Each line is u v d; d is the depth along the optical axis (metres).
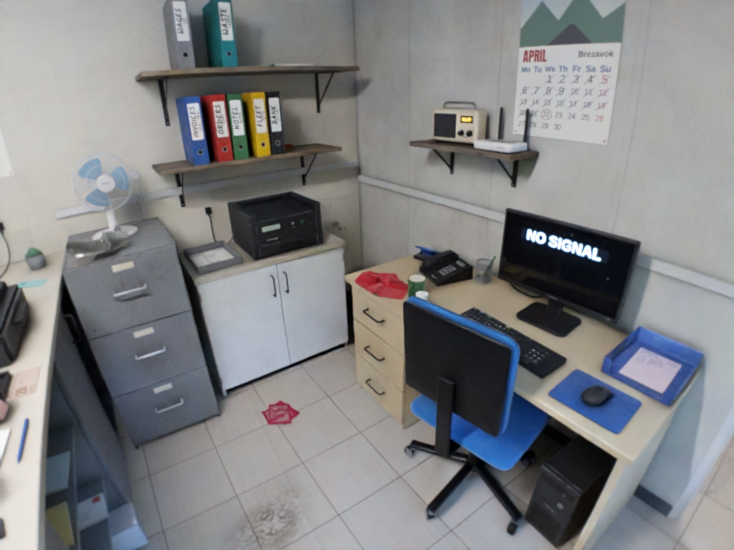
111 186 1.657
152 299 1.663
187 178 2.090
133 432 1.808
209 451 1.872
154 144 1.934
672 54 1.058
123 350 1.658
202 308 1.961
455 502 1.600
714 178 1.064
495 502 1.587
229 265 2.003
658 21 1.058
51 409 1.143
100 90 1.706
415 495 1.641
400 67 2.084
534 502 1.419
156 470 1.758
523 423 1.403
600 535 1.365
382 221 2.629
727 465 1.604
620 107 1.244
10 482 0.647
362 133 2.546
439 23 1.778
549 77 1.422
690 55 1.017
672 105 1.106
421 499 1.622
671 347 1.275
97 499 1.217
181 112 1.831
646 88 1.155
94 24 1.590
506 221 1.559
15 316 1.092
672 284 1.254
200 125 1.773
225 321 2.058
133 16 1.669
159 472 1.748
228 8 1.653
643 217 1.284
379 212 2.630
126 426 1.777
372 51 2.235
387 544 1.444
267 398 2.224
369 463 1.805
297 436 1.965
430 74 1.922
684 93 1.066
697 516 1.404
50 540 0.629
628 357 1.287
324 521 1.539
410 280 1.691
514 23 1.470
